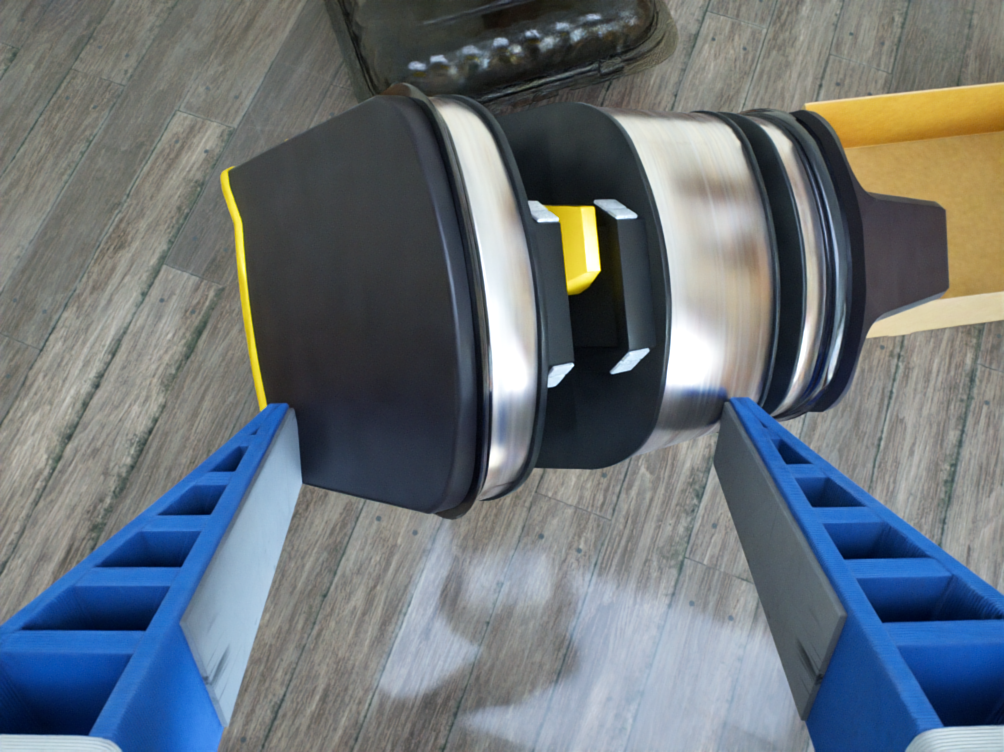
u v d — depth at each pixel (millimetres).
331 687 400
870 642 85
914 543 101
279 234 135
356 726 395
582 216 115
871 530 106
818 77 508
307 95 507
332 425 132
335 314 125
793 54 514
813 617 98
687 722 394
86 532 425
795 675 105
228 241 476
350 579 416
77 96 509
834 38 518
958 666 87
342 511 427
